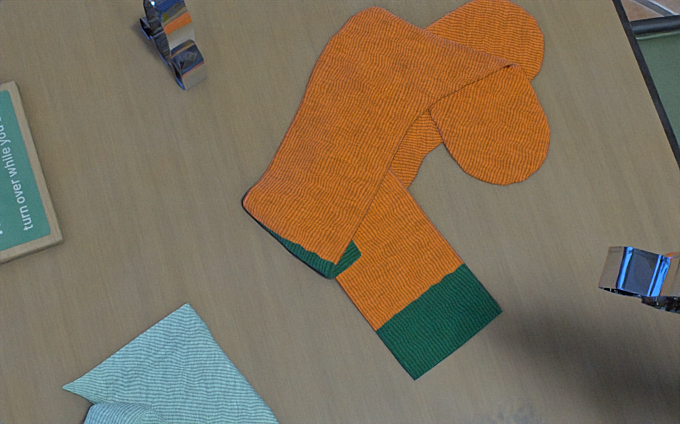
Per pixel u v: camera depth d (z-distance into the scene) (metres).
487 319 0.934
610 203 0.969
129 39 0.982
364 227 0.947
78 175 0.948
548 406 0.921
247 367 0.916
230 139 0.964
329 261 0.928
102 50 0.978
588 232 0.961
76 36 0.980
